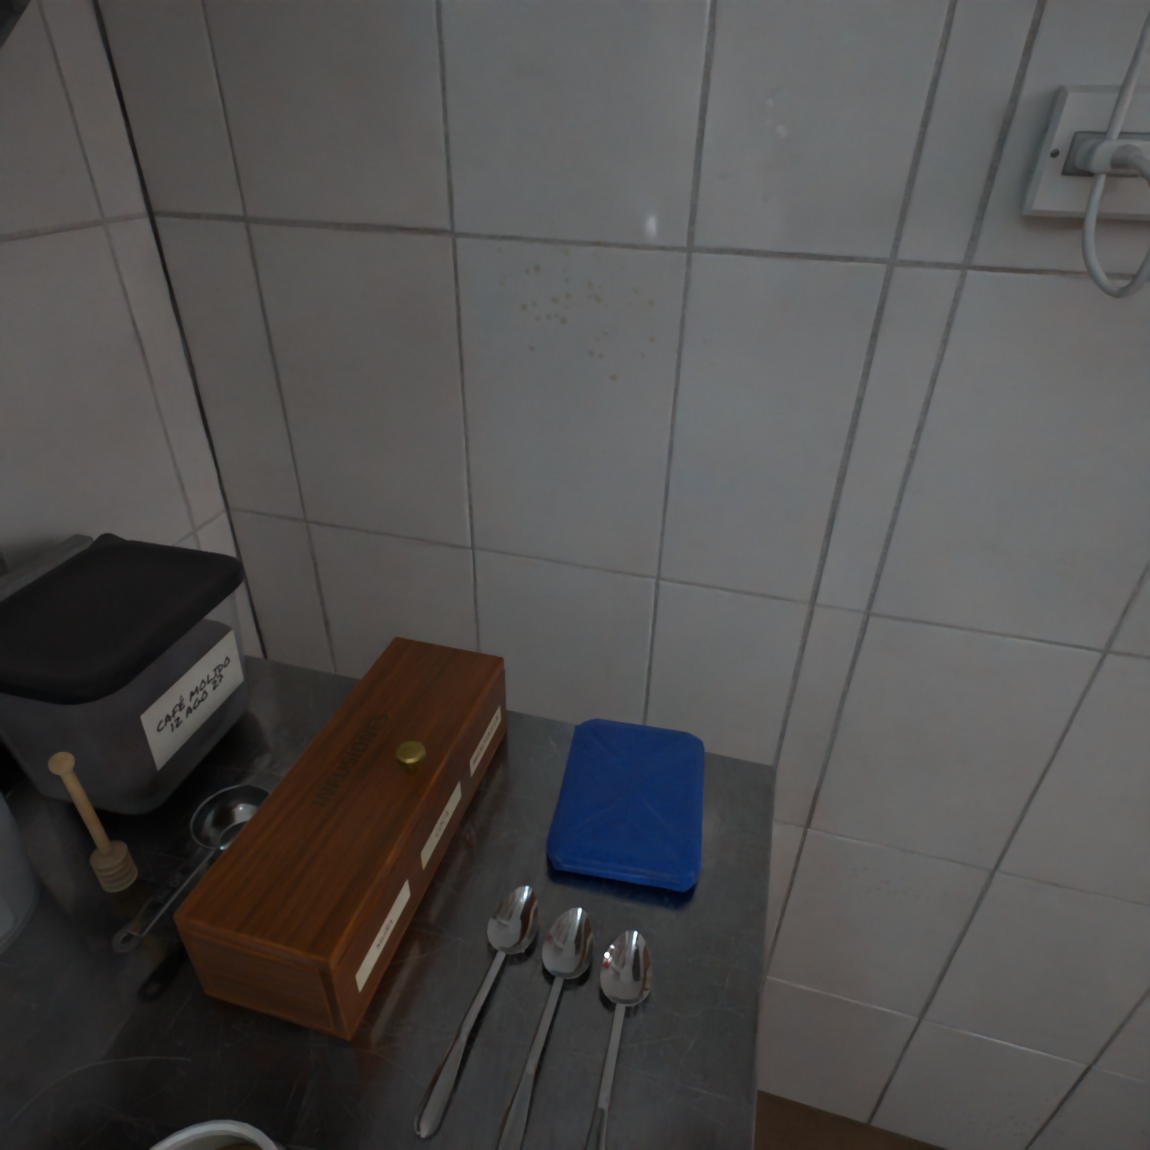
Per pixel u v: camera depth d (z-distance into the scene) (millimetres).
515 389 688
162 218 696
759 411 638
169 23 607
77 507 671
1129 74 435
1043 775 751
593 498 725
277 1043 398
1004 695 714
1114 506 601
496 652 863
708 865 495
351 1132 365
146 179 680
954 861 841
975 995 941
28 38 568
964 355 574
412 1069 389
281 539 863
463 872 487
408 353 699
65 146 609
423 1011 413
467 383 698
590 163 576
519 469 730
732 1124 371
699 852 483
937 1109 1088
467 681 535
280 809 437
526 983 427
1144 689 674
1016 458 602
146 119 652
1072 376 562
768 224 565
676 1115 374
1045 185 488
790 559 701
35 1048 395
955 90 496
